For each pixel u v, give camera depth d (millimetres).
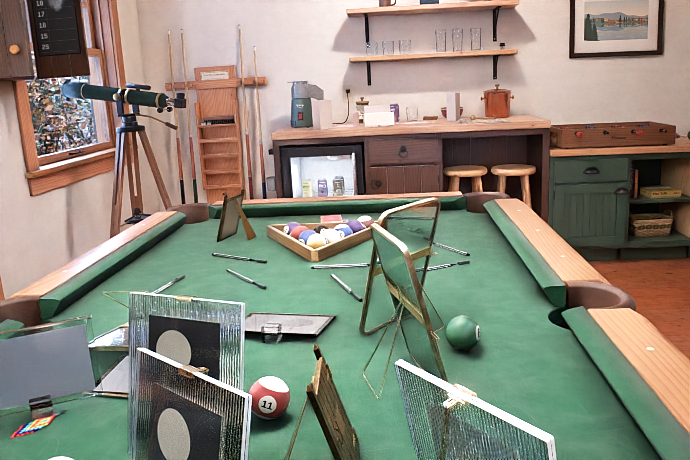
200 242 1834
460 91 4279
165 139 4502
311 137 3831
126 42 4115
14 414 879
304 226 1723
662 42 4107
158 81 4405
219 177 4522
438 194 2127
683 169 3942
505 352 1002
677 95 4181
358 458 733
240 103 4403
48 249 3109
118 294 1396
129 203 4099
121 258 1557
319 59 4294
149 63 4379
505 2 3881
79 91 3293
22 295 1274
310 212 2118
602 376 903
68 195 3322
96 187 3645
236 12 4256
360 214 2101
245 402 483
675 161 4054
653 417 710
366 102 4207
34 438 814
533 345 1022
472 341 994
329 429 642
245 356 1040
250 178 4433
